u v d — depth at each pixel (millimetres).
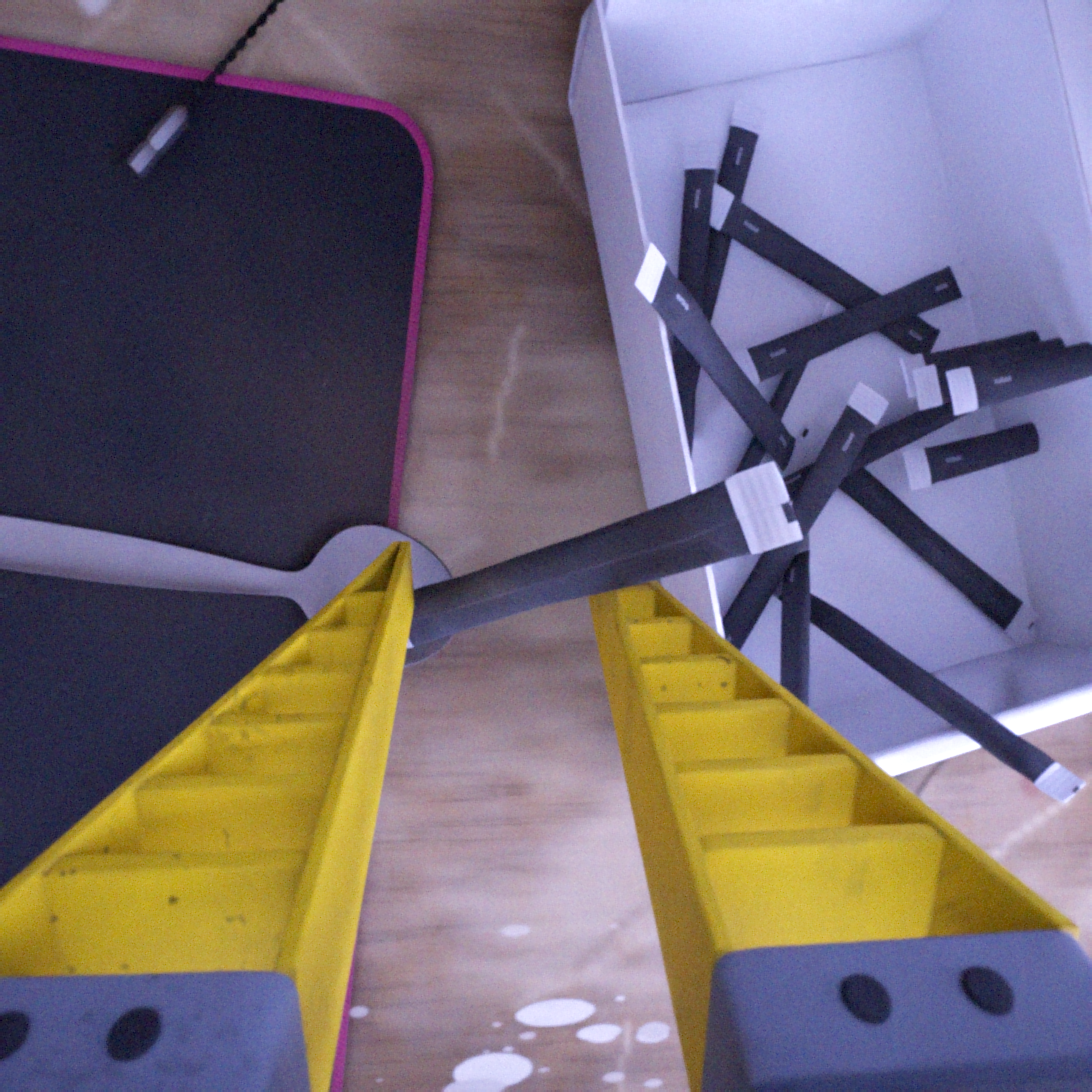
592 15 242
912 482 273
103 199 276
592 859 283
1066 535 276
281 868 86
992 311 293
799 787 103
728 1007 72
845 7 271
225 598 273
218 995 71
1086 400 257
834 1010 70
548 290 292
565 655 286
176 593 272
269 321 279
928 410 286
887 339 301
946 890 91
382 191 285
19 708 266
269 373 278
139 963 89
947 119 298
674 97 298
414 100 291
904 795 96
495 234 291
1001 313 288
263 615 274
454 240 290
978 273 297
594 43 245
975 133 285
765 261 298
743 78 300
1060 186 251
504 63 295
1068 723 302
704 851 89
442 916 278
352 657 138
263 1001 71
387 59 291
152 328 276
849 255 301
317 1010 82
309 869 85
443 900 278
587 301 293
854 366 299
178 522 273
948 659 297
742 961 75
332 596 275
